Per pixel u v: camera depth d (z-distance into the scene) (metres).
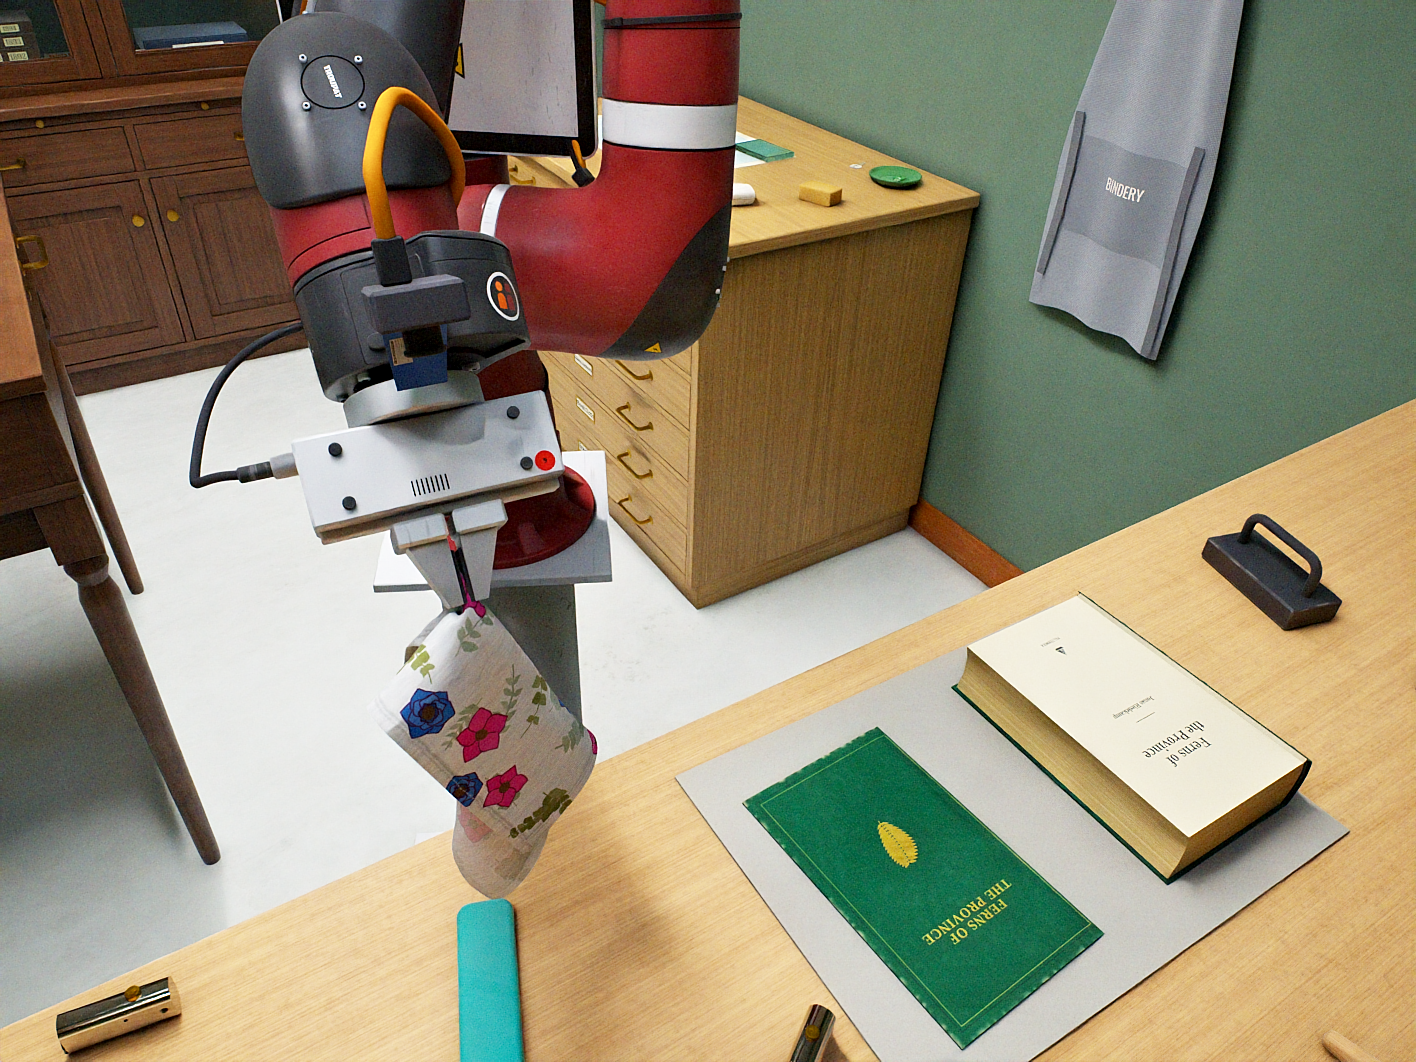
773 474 2.191
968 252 2.161
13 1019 1.518
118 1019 0.602
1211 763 0.748
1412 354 1.479
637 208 0.778
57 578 2.341
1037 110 1.906
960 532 2.443
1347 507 1.123
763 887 0.710
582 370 2.399
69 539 1.305
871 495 2.419
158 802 1.844
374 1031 0.624
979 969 0.663
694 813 0.763
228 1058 0.608
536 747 0.540
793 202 1.981
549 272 0.795
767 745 0.816
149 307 2.975
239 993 0.640
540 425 0.490
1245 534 1.011
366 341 0.454
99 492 2.132
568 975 0.657
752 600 2.352
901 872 0.721
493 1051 0.605
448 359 0.477
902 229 2.015
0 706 2.019
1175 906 0.708
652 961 0.666
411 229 0.463
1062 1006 0.647
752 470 2.149
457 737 0.499
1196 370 1.786
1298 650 0.930
